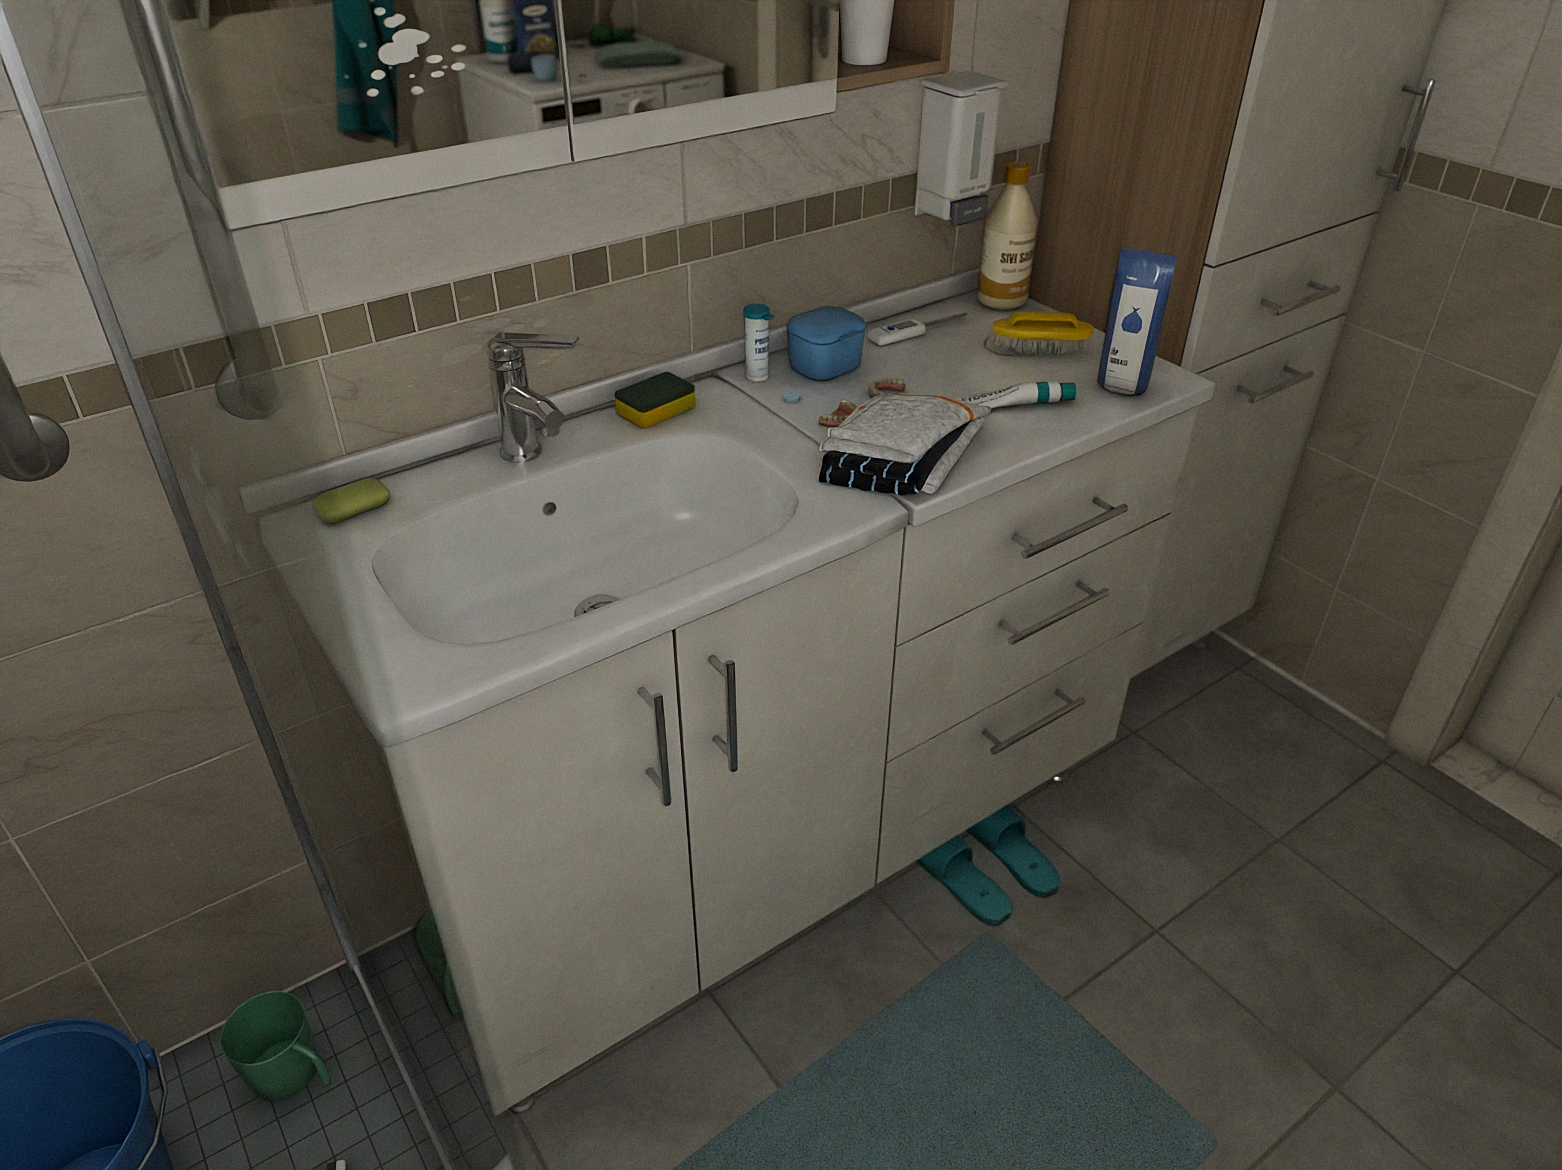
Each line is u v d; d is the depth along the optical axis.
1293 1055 1.683
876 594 1.407
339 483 1.375
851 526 1.311
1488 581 1.925
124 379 1.169
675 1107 1.621
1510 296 1.751
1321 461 2.126
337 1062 1.672
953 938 1.850
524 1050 1.450
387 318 1.327
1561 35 1.576
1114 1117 1.603
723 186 1.508
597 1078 1.656
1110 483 1.601
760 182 1.539
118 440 1.218
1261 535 2.208
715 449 1.496
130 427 1.219
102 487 1.232
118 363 1.158
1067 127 1.783
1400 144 1.792
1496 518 1.876
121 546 1.276
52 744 1.344
